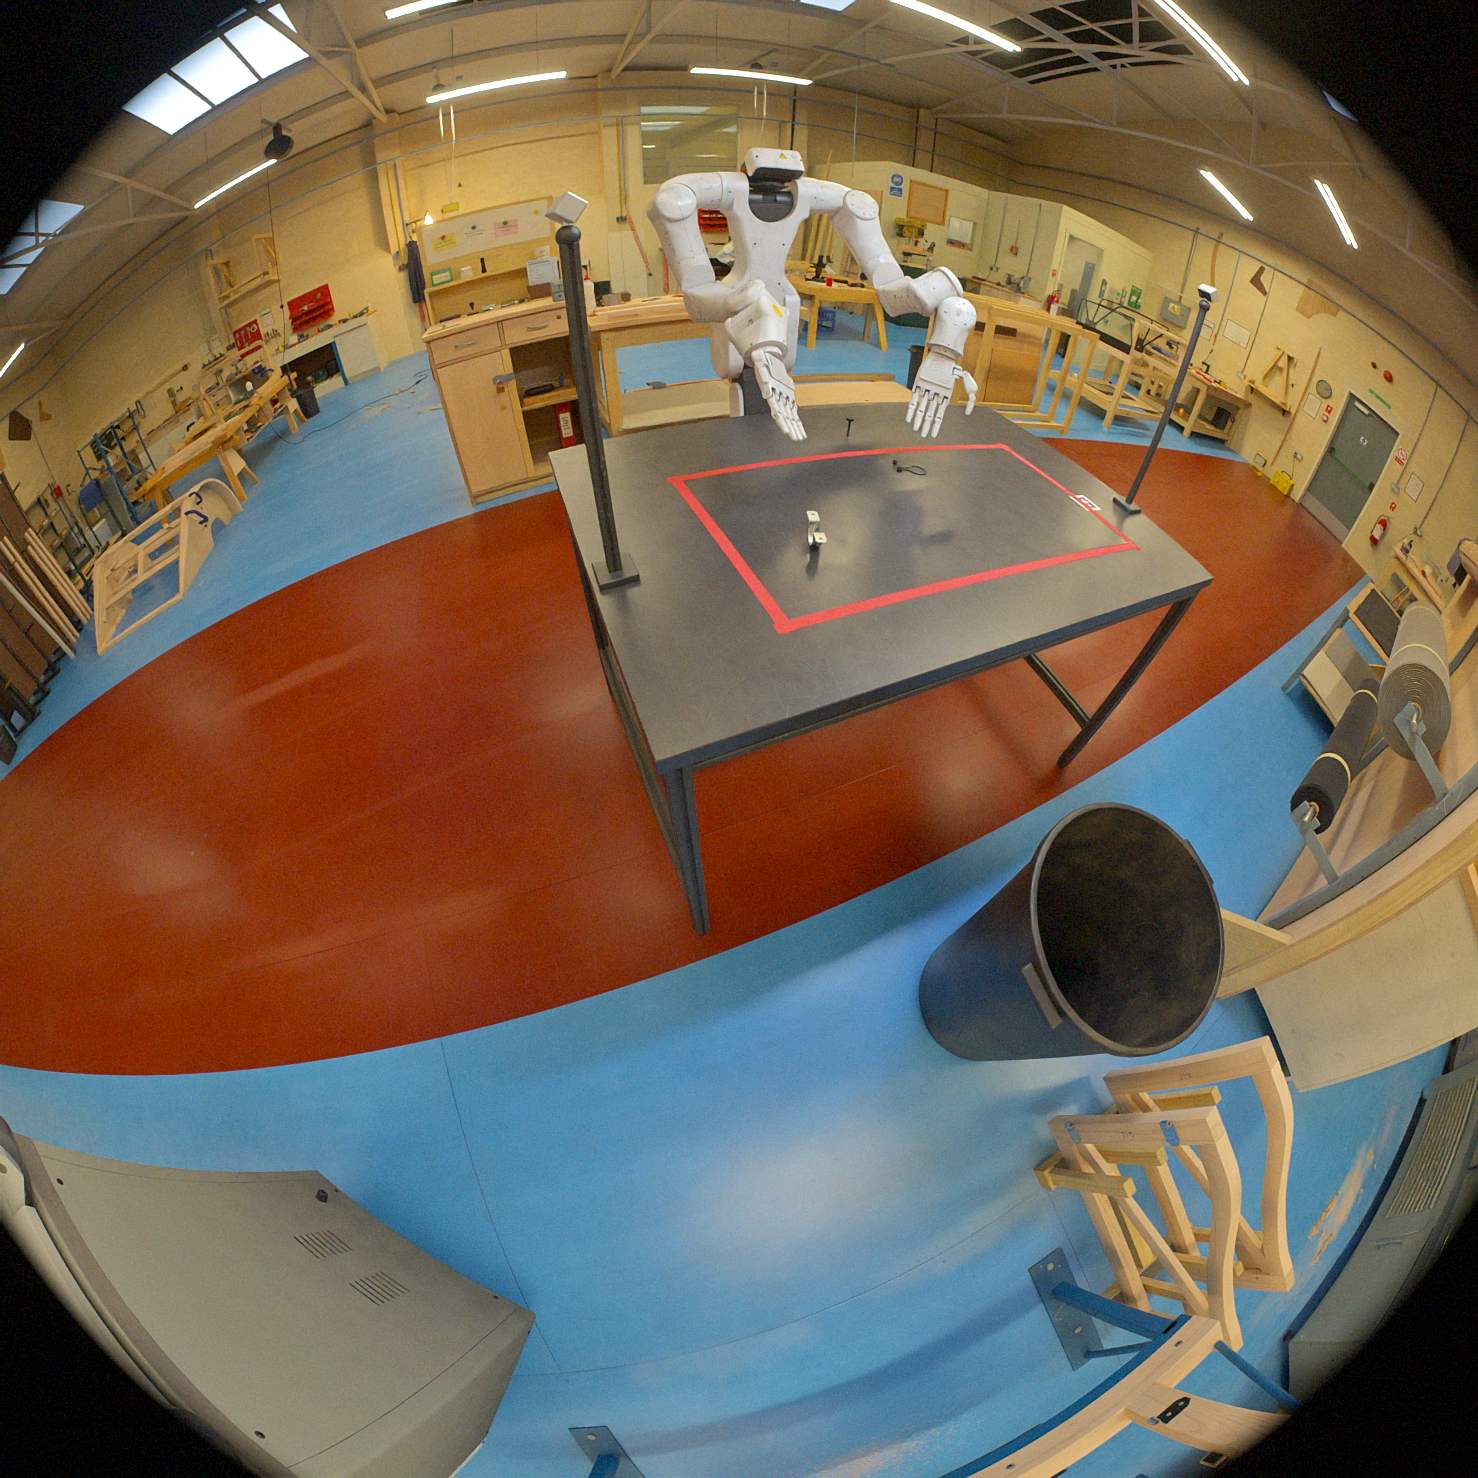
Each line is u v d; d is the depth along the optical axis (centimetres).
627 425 249.0
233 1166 68.5
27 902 88.2
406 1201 77.5
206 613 205.8
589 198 483.9
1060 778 148.6
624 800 143.9
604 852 134.8
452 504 245.2
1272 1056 47.6
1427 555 203.6
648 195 494.1
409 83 196.3
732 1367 59.4
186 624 201.9
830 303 621.0
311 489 284.7
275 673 174.3
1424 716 45.9
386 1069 96.8
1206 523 278.7
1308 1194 50.5
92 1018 75.7
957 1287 68.9
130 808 130.8
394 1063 98.1
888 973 116.6
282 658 179.5
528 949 118.7
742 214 81.4
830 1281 73.3
